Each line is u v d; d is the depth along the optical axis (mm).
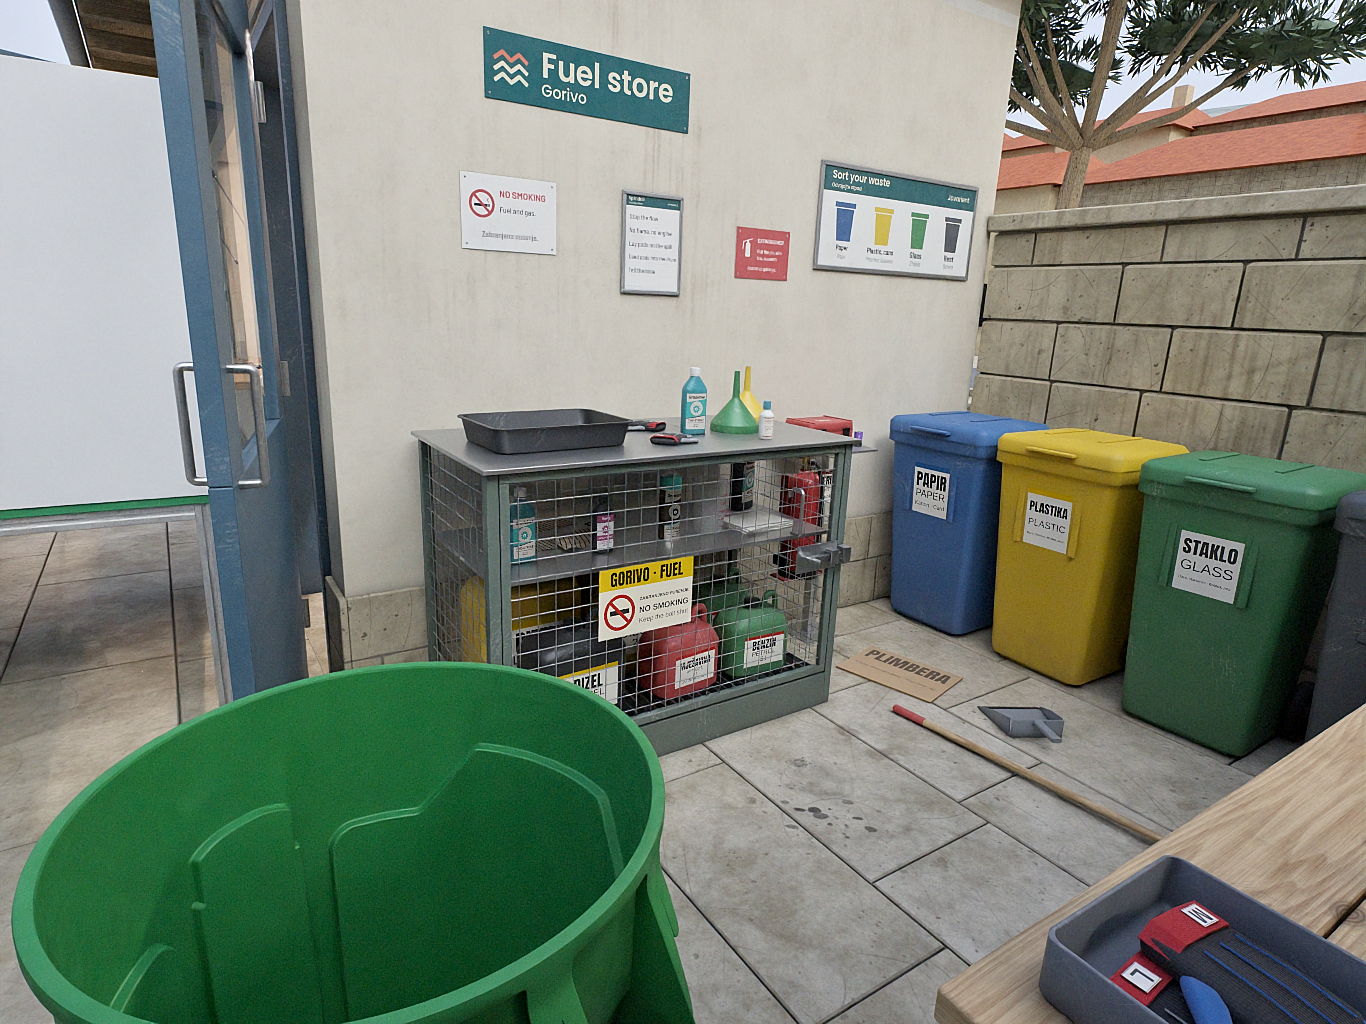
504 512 1861
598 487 2646
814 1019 1480
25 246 1843
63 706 2468
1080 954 564
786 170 2842
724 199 2728
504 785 1154
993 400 3593
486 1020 626
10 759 2185
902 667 2951
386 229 2159
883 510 3578
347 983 1183
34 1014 1429
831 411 3251
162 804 927
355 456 2256
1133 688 2621
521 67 2251
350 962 1179
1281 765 836
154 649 2881
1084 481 2651
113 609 3221
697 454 2108
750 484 2751
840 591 3515
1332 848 705
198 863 969
